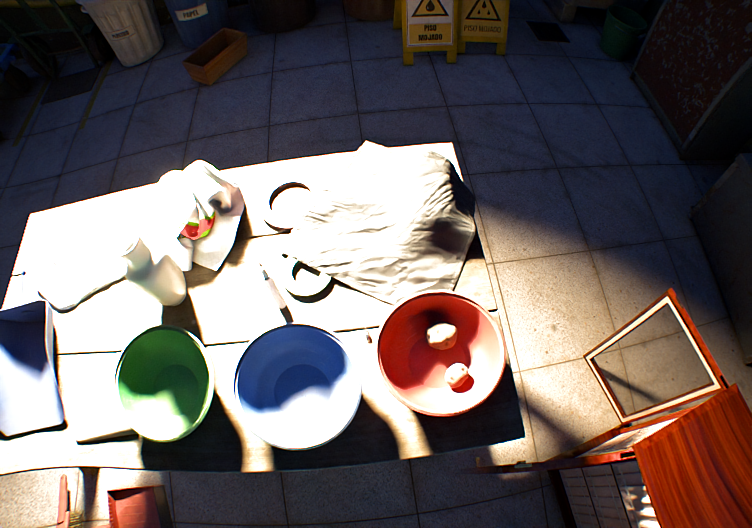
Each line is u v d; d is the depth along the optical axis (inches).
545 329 57.76
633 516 31.79
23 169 72.41
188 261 26.05
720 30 54.84
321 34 87.11
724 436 27.98
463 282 26.39
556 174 69.68
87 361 23.62
